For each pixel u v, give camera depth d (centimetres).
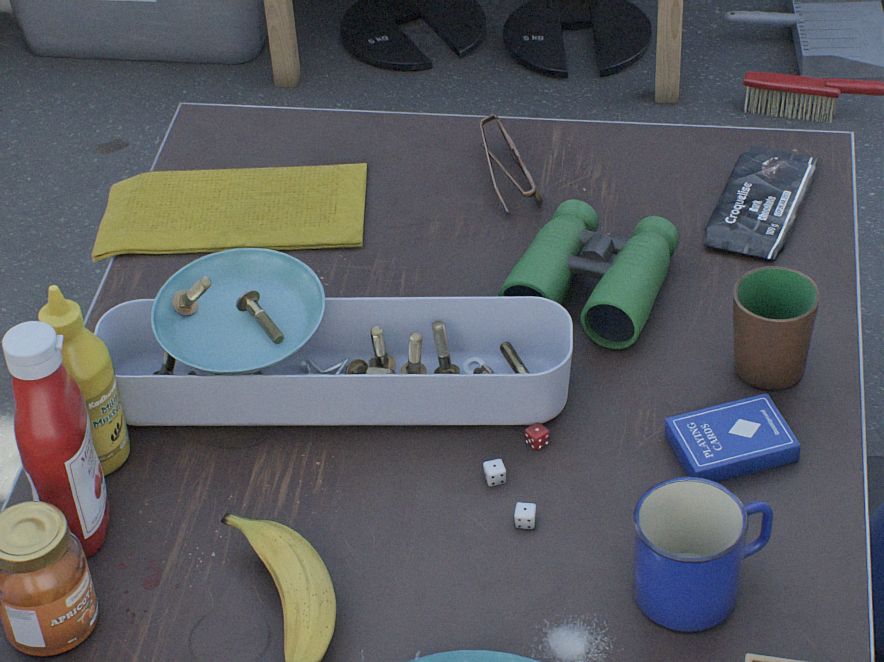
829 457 149.5
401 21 335.2
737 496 146.8
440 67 325.4
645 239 164.5
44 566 132.1
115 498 150.0
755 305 156.8
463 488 148.9
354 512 147.5
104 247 174.3
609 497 147.4
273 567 139.7
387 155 184.0
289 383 150.5
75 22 327.1
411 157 183.6
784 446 148.1
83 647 138.4
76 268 287.6
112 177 305.4
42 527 133.6
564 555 143.0
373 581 141.9
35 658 137.8
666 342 161.0
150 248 173.4
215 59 328.7
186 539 146.2
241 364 151.6
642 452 151.0
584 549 143.3
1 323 278.5
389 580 141.9
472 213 176.2
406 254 172.0
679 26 303.0
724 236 170.4
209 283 151.6
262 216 176.5
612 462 150.3
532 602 139.6
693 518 139.4
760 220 171.2
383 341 156.1
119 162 308.5
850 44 323.9
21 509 135.0
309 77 325.1
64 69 330.9
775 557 141.8
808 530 143.7
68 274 286.6
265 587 142.0
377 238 174.0
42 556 131.5
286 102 319.5
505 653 133.7
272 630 138.8
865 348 264.9
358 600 140.6
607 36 326.3
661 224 166.7
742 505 134.5
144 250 173.5
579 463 150.4
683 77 319.3
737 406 151.8
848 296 164.4
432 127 187.3
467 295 167.1
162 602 141.4
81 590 135.7
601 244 164.0
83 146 312.5
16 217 298.3
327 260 171.9
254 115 190.5
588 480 148.9
